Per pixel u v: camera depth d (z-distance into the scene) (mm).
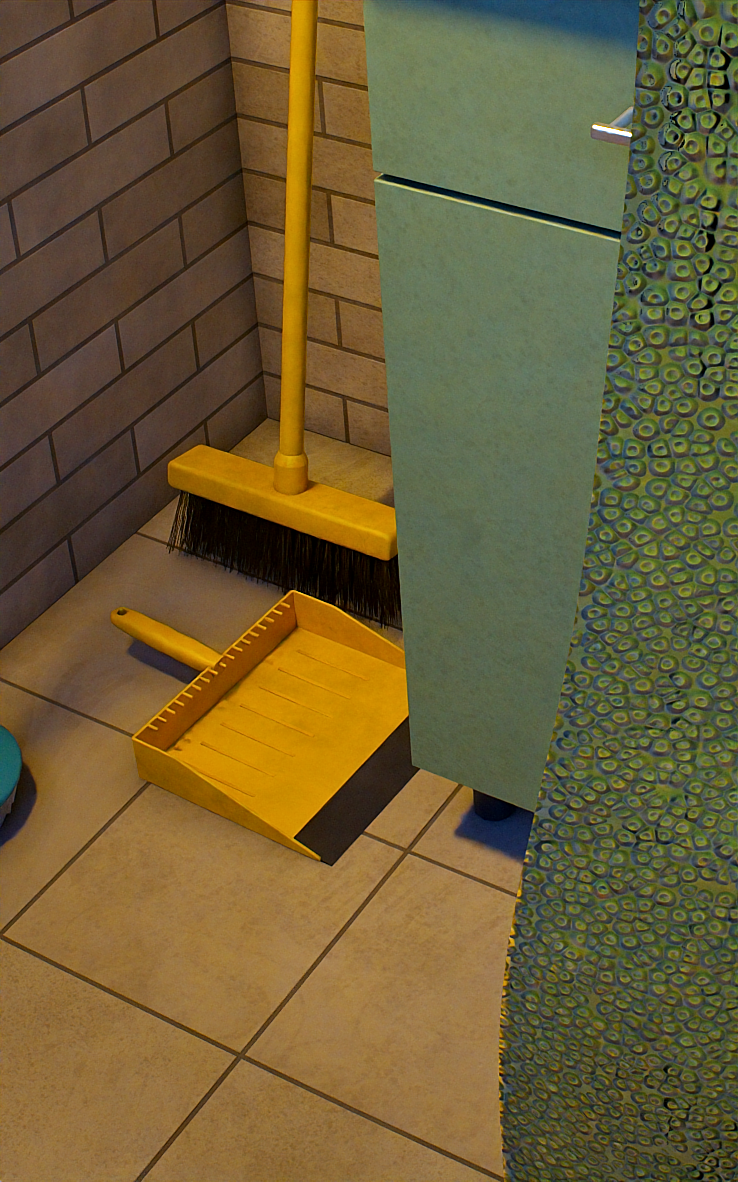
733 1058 232
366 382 2149
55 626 1951
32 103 1761
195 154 2003
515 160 1280
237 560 2014
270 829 1698
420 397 1430
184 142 1981
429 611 1541
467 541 1480
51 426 1906
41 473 1910
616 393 188
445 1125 1453
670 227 176
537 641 1496
